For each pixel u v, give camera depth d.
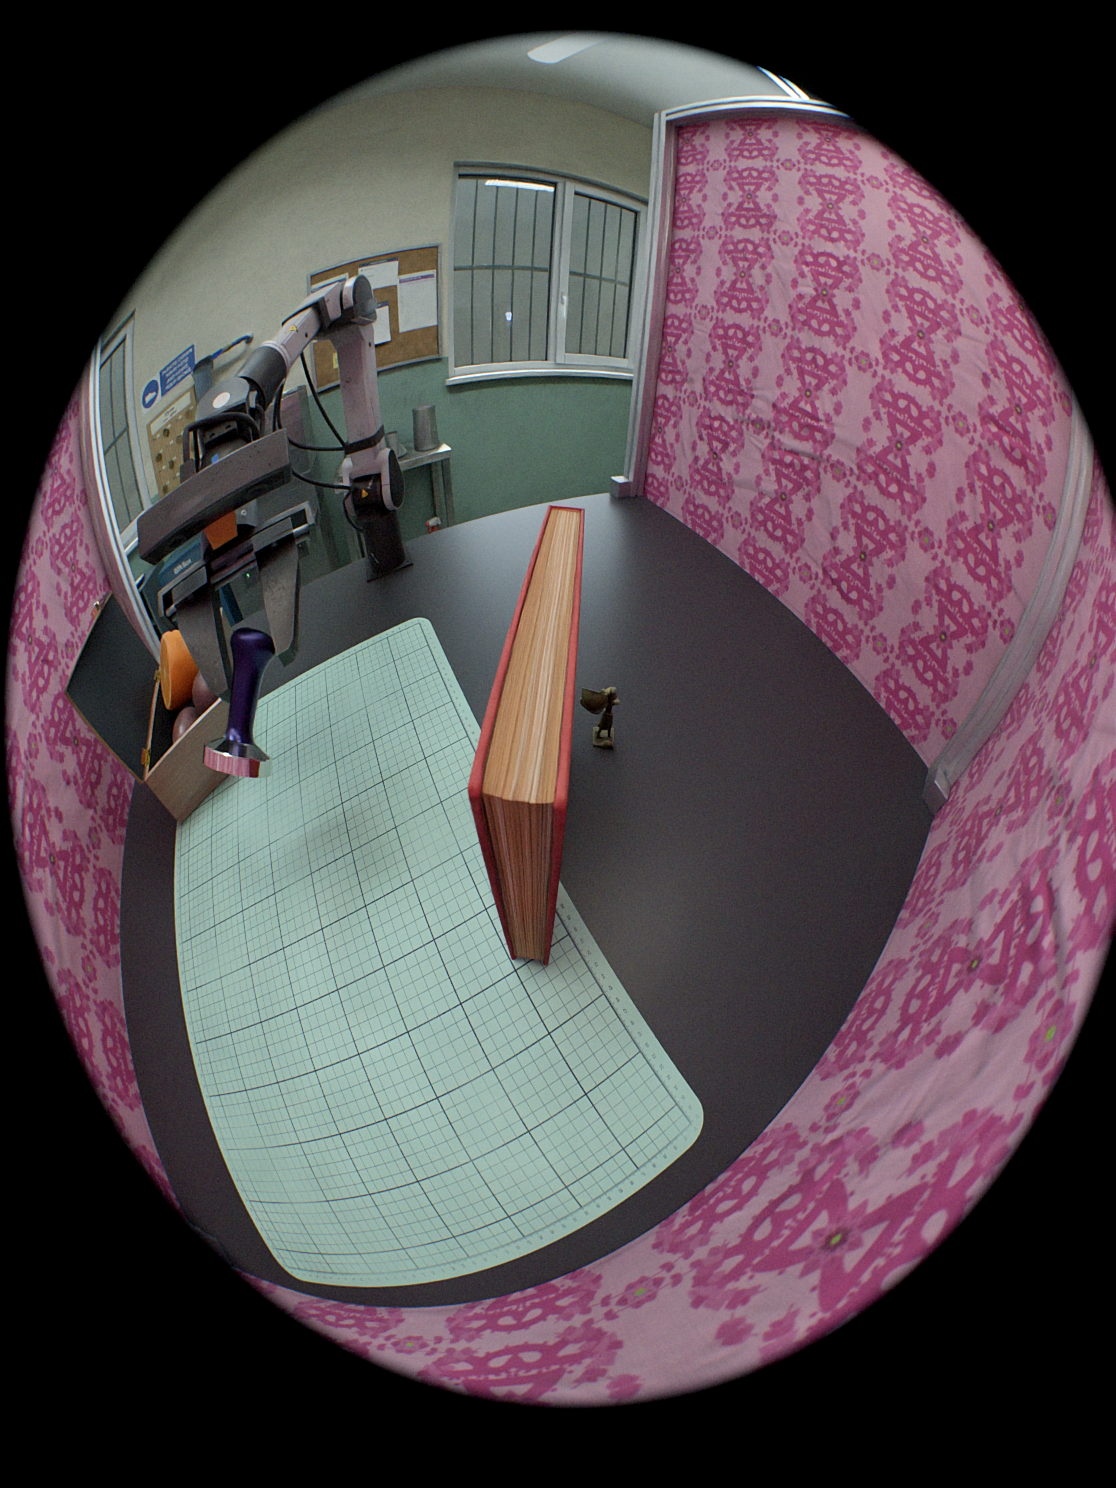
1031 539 0.131
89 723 0.105
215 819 0.274
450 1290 0.071
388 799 0.325
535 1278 0.093
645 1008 0.238
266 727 0.358
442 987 0.235
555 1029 0.225
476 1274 0.089
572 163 0.775
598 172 0.855
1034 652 0.158
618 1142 0.174
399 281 0.992
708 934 0.273
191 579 0.144
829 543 0.464
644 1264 0.088
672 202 0.331
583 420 2.088
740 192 0.224
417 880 0.283
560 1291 0.078
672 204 0.335
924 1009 0.119
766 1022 0.225
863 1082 0.123
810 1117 0.139
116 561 0.197
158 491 0.735
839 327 0.272
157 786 0.213
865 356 0.263
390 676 0.419
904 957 0.195
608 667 0.451
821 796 0.356
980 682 0.273
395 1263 0.077
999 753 0.202
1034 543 0.128
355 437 0.408
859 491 0.381
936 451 0.236
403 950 0.247
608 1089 0.199
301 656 0.438
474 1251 0.104
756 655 0.491
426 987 0.233
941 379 0.171
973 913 0.128
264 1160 0.093
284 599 0.194
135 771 0.181
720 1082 0.199
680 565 0.624
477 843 0.309
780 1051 0.208
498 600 0.522
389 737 0.367
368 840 0.298
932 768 0.370
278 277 0.577
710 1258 0.070
